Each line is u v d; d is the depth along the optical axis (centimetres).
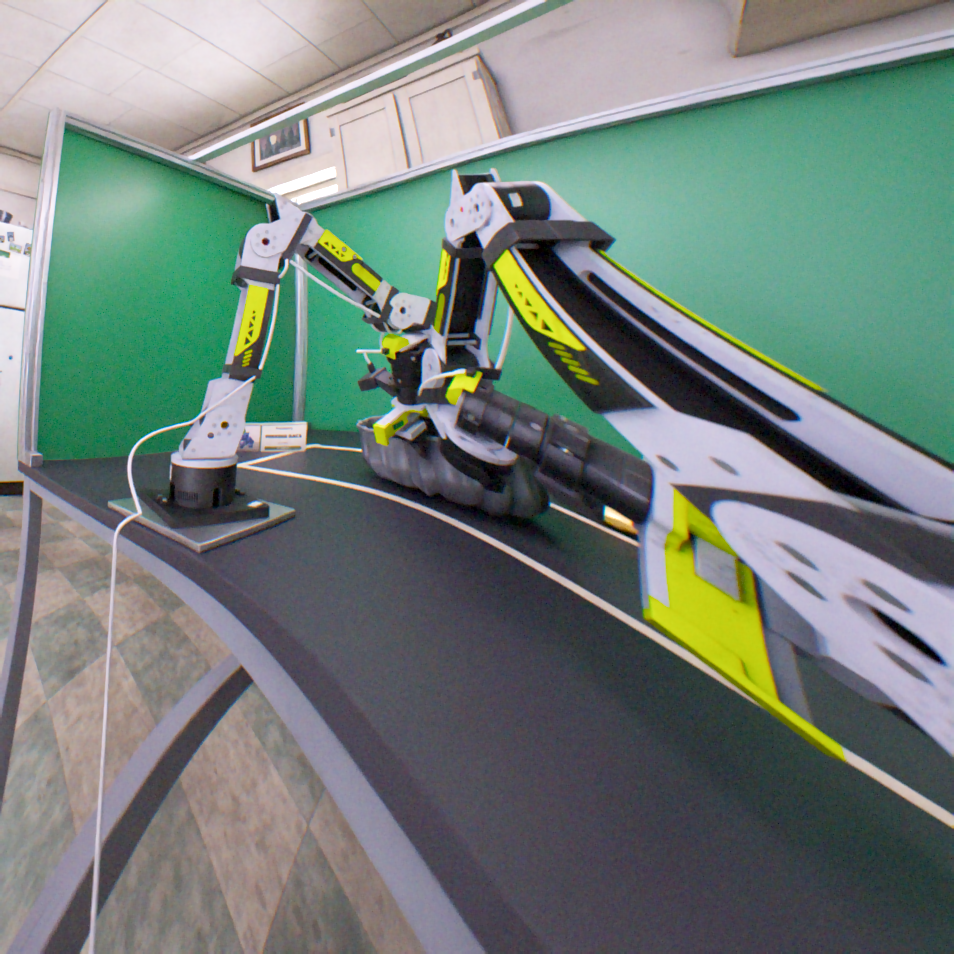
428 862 26.4
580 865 26.8
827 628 26.1
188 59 253.1
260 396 124.6
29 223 371.4
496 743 29.6
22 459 78.0
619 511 38.9
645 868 28.1
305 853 96.1
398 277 118.2
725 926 27.9
